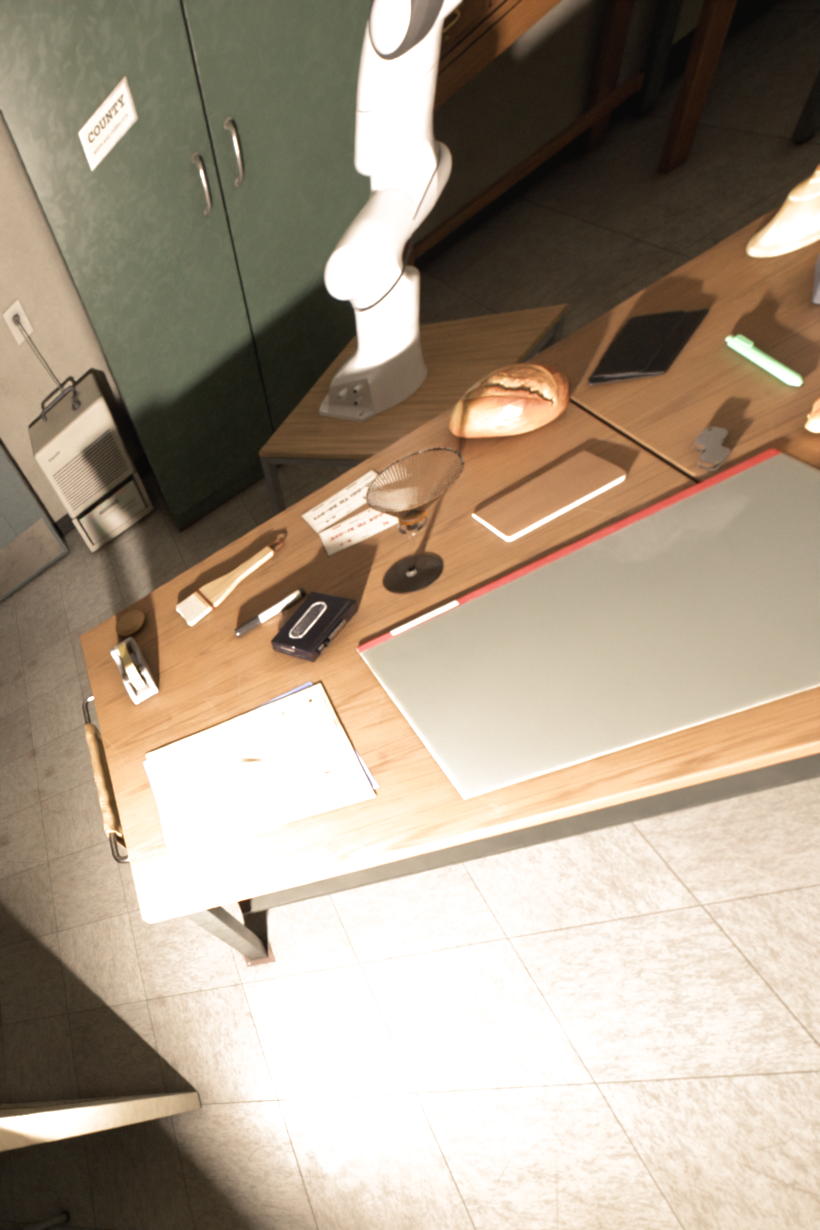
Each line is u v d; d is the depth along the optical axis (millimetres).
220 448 1984
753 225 723
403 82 788
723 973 951
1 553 2754
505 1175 1022
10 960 1992
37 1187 1595
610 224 1608
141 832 974
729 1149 879
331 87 1273
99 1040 1648
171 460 2010
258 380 1798
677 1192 895
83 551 2704
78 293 1573
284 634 909
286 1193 1220
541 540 740
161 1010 1562
